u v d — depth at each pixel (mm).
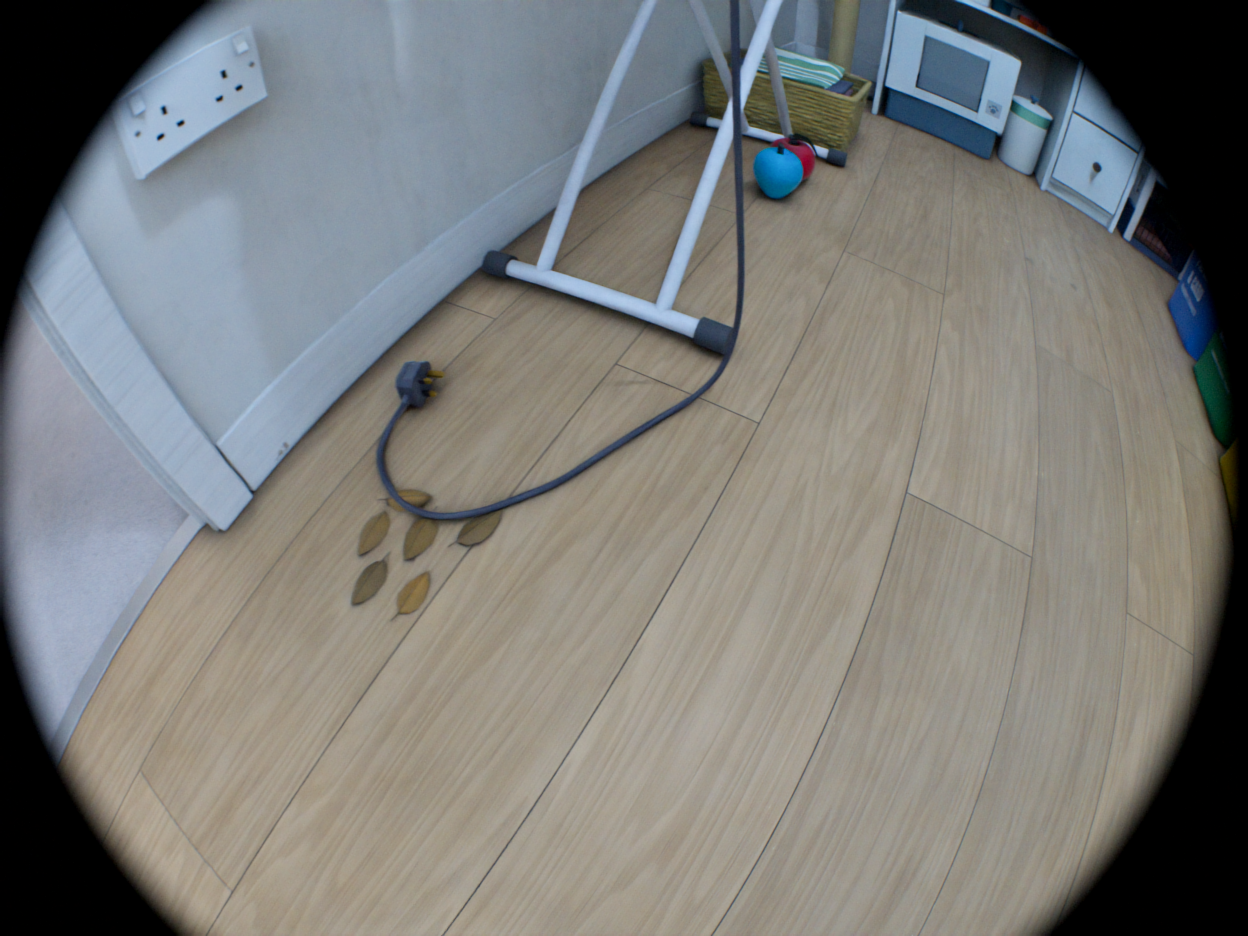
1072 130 944
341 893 356
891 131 1253
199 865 344
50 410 735
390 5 423
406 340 733
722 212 905
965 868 347
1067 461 597
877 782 410
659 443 622
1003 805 375
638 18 632
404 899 360
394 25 448
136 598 508
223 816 381
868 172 1050
